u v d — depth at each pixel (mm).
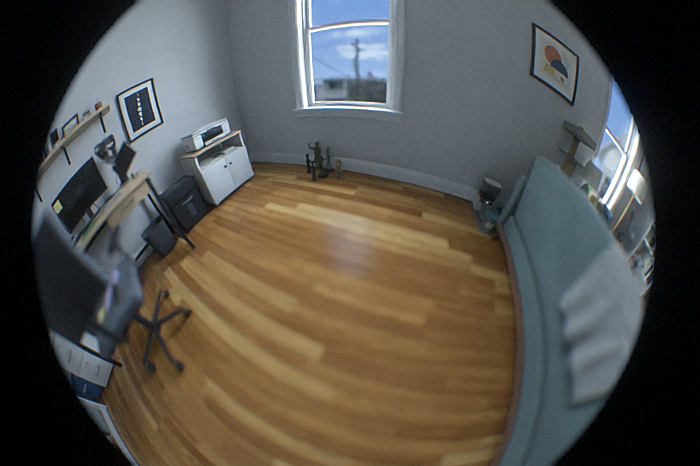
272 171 1929
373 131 1445
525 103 622
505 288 831
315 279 972
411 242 1141
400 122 1291
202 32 560
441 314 791
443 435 346
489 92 756
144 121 645
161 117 793
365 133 1487
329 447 369
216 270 998
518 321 542
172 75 647
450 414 420
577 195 264
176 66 618
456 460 209
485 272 936
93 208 386
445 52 693
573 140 428
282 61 1121
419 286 918
